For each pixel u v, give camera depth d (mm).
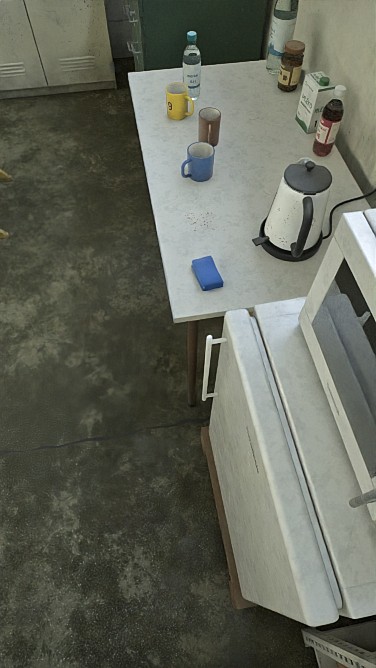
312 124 1419
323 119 1280
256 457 747
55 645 1341
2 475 1613
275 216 1087
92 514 1541
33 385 1807
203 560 1464
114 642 1345
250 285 1110
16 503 1561
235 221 1232
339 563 610
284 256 1138
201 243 1187
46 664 1316
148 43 1959
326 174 1006
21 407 1755
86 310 2008
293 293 1097
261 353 807
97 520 1531
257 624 1369
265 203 1271
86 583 1429
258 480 760
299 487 670
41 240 2241
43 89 2920
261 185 1313
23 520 1531
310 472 677
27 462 1638
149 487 1590
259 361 785
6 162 2573
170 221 1232
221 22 1937
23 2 2450
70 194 2426
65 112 2844
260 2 1895
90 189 2447
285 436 715
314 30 1579
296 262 1151
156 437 1689
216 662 1319
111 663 1317
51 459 1644
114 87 2993
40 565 1457
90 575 1441
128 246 2219
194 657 1325
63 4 2492
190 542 1493
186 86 1432
